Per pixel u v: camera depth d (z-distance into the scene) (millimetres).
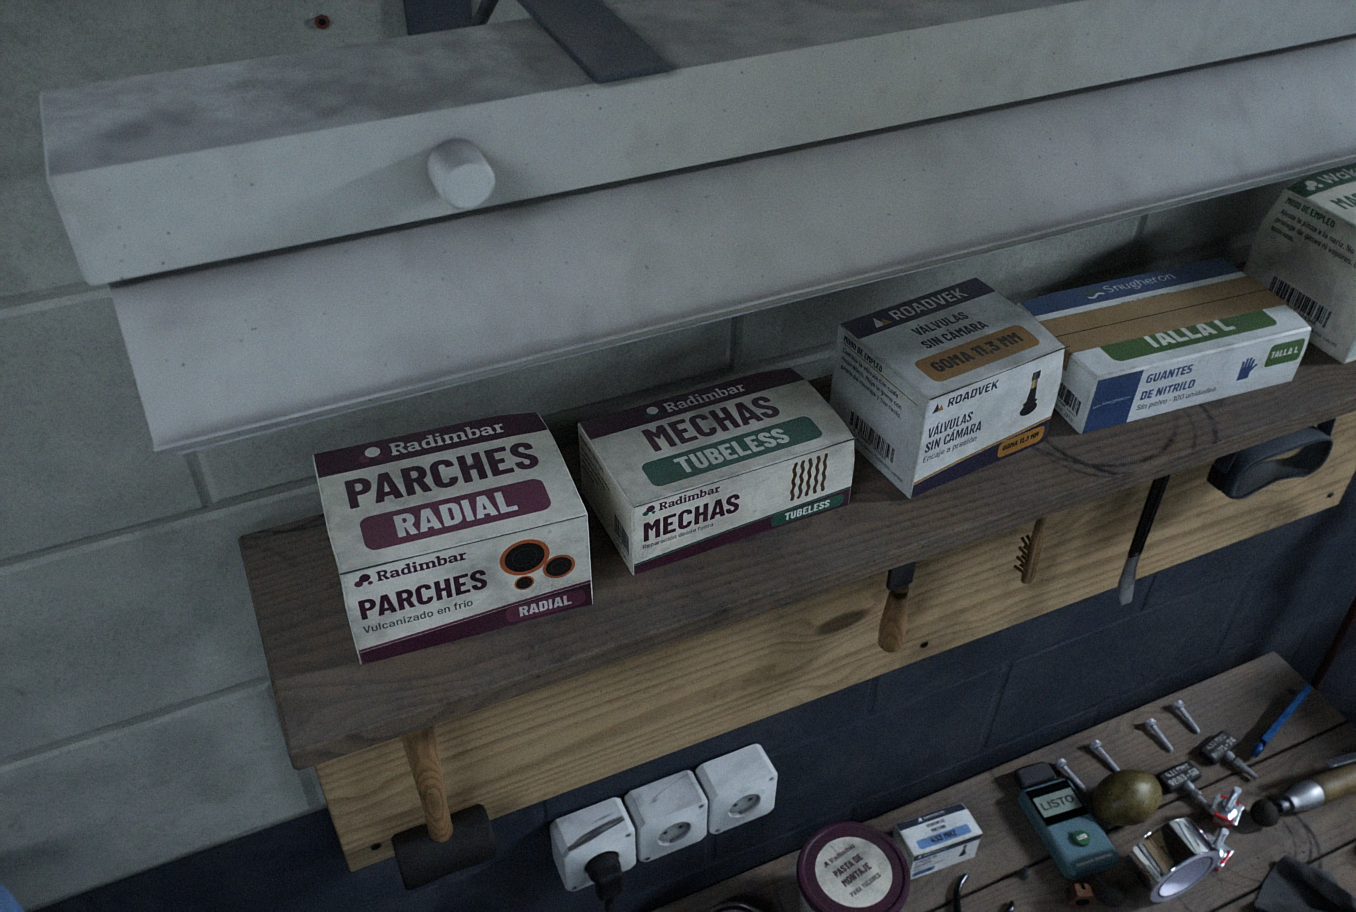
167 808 1031
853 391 927
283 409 426
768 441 850
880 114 503
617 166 464
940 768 1628
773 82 471
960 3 506
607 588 833
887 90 496
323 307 436
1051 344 898
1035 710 1640
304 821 1120
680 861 1479
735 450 842
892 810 1602
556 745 1170
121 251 403
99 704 926
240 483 853
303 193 417
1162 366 948
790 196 499
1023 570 1255
